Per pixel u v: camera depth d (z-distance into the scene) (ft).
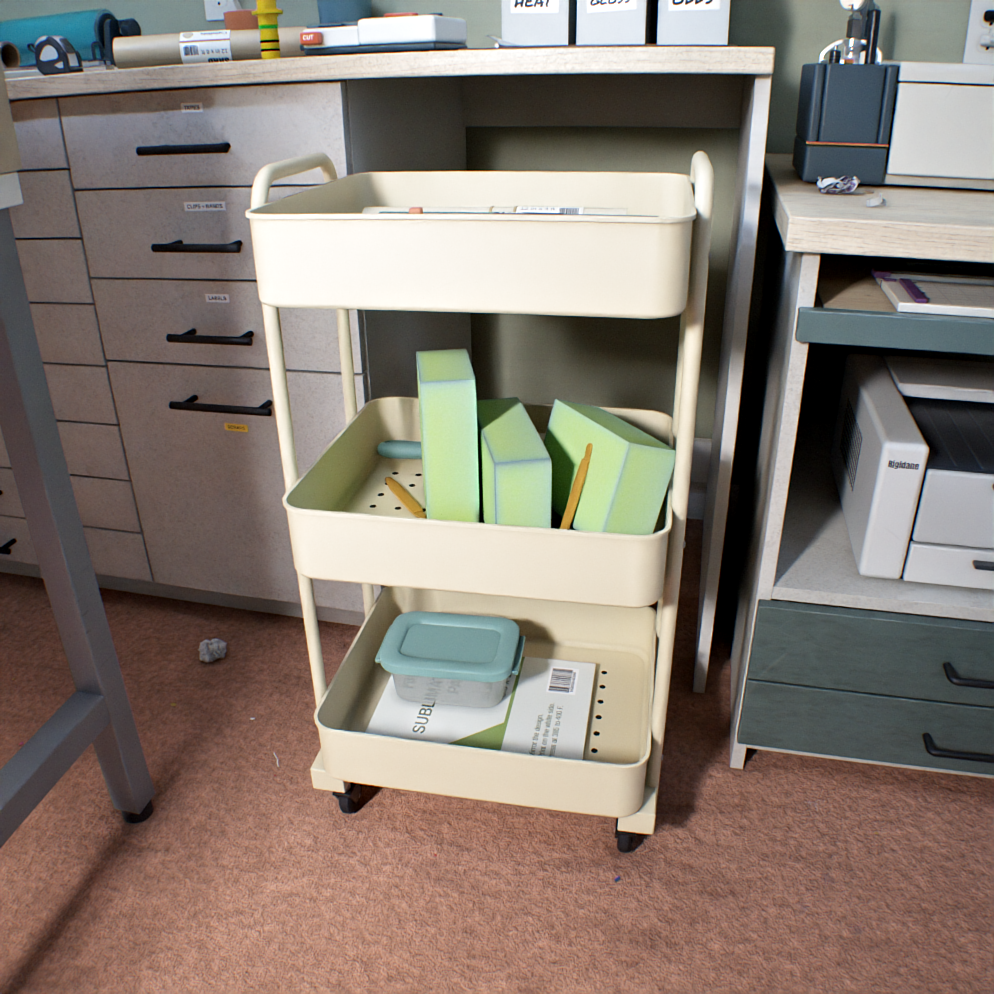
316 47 3.599
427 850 3.505
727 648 4.693
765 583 3.437
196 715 4.271
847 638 3.383
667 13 3.806
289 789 3.819
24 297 2.712
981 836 3.454
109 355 4.338
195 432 4.413
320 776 3.492
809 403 5.528
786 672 3.521
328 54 3.598
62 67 3.888
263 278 2.546
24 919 3.175
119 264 4.092
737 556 4.940
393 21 3.439
